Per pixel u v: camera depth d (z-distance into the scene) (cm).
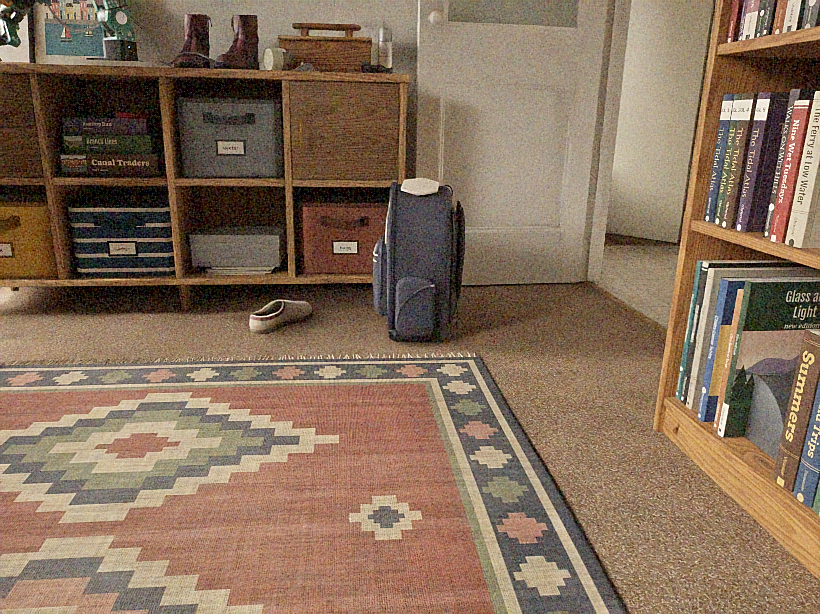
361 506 107.9
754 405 114.6
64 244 204.1
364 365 169.5
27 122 189.9
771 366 114.1
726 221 114.4
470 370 167.4
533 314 218.9
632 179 361.3
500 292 246.1
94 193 225.6
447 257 179.7
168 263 210.2
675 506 110.6
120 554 95.1
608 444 131.5
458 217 195.6
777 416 108.7
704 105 117.9
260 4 225.6
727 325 117.5
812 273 122.6
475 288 251.2
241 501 108.6
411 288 178.6
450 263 182.2
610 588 90.1
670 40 332.5
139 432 131.5
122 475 115.7
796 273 122.3
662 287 258.2
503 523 104.2
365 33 229.0
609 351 184.9
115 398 146.9
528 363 174.6
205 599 86.6
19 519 102.8
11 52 221.1
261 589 88.7
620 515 107.8
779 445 108.3
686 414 126.6
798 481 98.3
